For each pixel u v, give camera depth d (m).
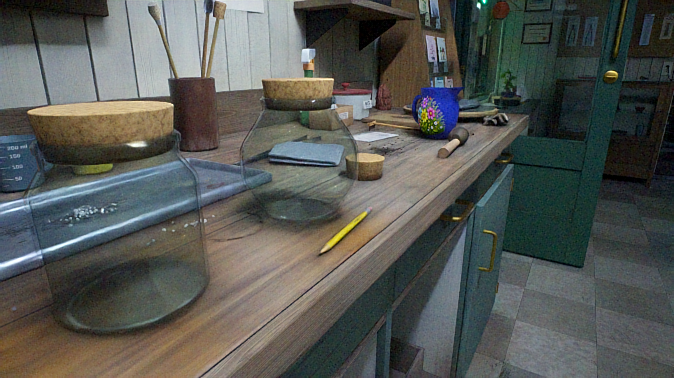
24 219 0.463
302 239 0.418
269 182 0.621
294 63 1.304
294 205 0.519
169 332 0.273
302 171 0.684
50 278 0.342
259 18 1.136
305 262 0.370
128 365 0.242
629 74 3.793
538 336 1.624
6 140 0.599
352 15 1.421
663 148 5.269
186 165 0.705
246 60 1.117
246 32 1.100
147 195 0.548
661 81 3.341
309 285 0.331
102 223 0.451
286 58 1.263
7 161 0.555
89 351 0.254
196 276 0.345
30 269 0.352
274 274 0.348
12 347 0.257
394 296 0.615
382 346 0.622
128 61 0.829
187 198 0.498
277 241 0.414
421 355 1.192
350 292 0.367
